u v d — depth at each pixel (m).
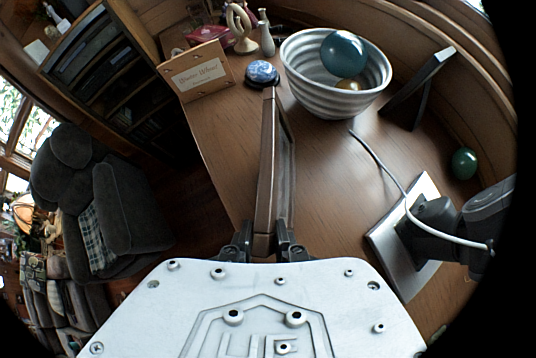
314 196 0.215
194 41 0.450
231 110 0.337
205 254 1.007
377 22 0.203
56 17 0.244
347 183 0.207
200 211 1.182
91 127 1.113
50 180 0.624
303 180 0.231
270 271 0.050
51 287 0.418
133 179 1.160
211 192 1.234
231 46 0.475
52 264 0.573
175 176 1.399
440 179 0.135
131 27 0.474
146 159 1.610
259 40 0.450
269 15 0.546
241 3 0.431
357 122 0.244
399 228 0.130
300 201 0.218
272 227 0.114
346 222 0.182
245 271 0.052
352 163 0.217
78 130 0.824
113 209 0.718
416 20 0.111
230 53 0.453
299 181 0.232
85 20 0.334
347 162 0.221
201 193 1.253
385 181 0.184
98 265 0.619
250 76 0.333
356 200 0.191
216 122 0.333
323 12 0.320
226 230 1.062
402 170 0.178
